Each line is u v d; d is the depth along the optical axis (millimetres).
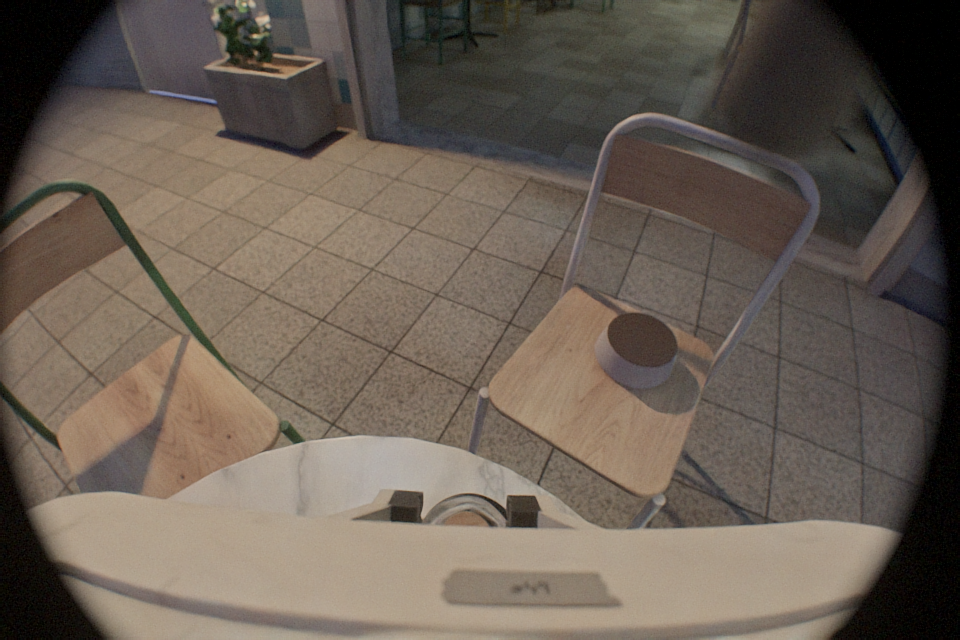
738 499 1062
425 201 1957
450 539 85
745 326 763
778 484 1083
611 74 3114
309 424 1218
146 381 778
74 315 1501
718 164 661
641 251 1722
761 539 84
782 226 643
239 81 2111
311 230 1819
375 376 1327
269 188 2049
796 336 1426
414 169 2147
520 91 2840
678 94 2888
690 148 2331
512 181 2069
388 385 1305
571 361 811
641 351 756
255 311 1509
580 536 88
